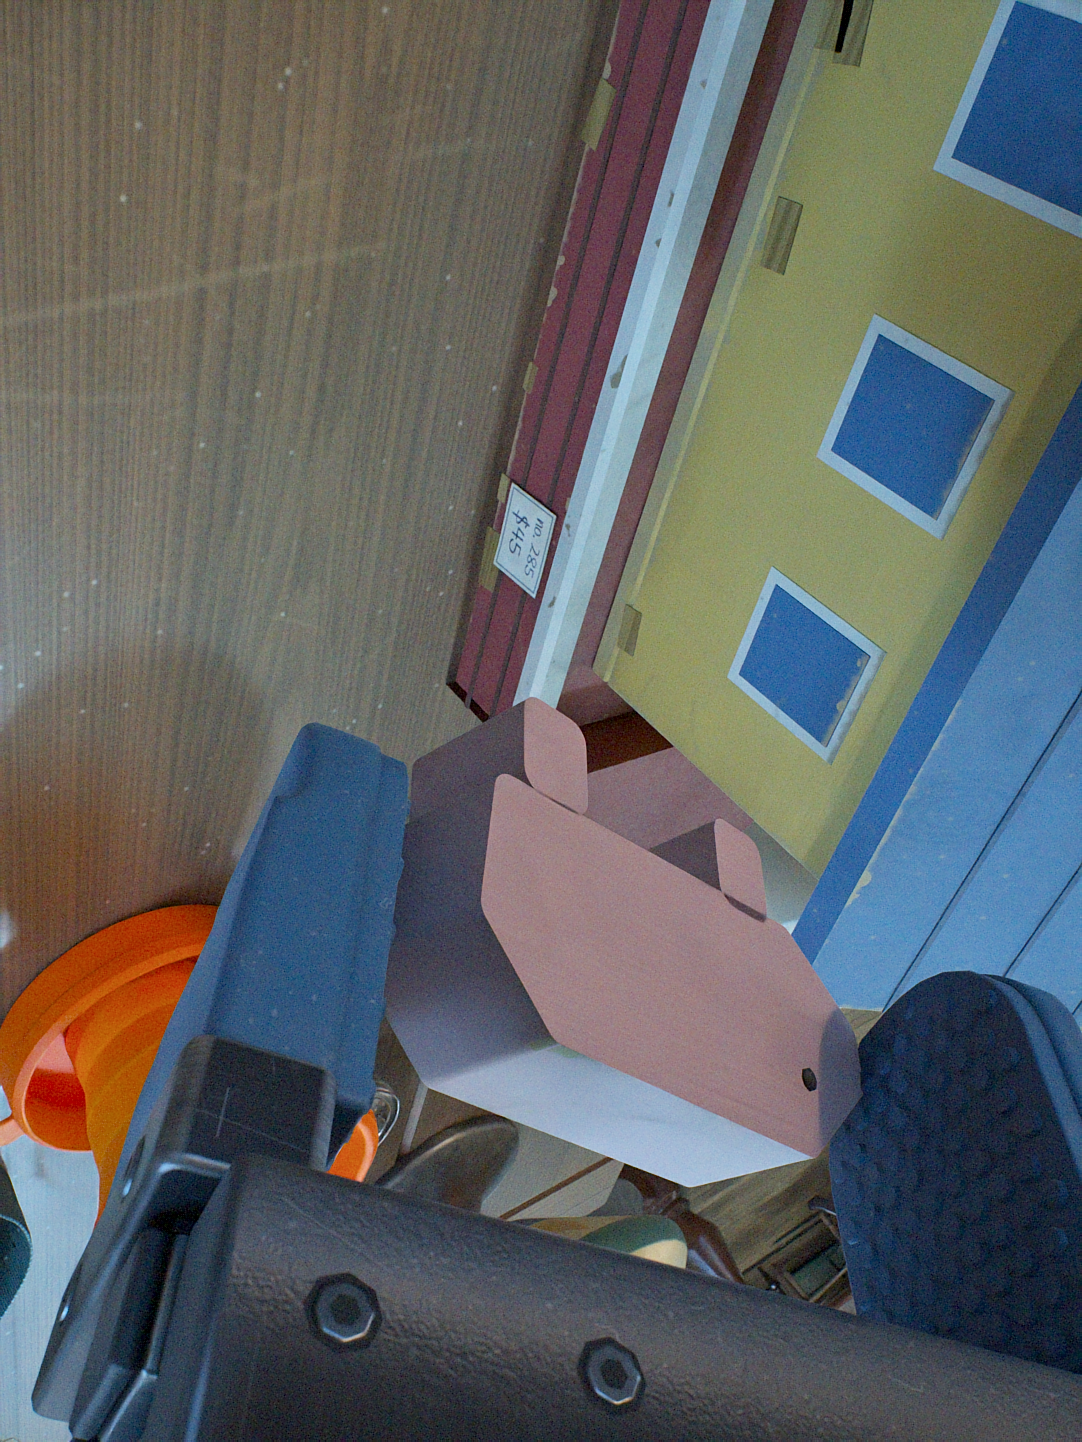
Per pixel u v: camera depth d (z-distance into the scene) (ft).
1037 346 0.756
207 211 0.793
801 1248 18.114
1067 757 0.817
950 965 0.942
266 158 0.795
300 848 0.357
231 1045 0.294
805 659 0.950
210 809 1.138
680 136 0.837
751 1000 0.494
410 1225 0.261
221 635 1.018
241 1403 0.221
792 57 0.842
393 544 1.070
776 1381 0.274
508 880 0.407
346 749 0.400
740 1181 13.537
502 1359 0.249
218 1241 0.243
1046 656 0.763
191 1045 0.292
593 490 0.988
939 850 0.863
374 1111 1.571
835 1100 0.514
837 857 0.886
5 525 0.844
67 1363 0.324
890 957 0.931
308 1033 0.310
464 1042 0.411
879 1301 0.481
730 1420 0.262
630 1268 0.278
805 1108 0.493
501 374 1.024
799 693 0.962
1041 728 0.799
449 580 1.140
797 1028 0.513
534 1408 0.245
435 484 1.056
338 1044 0.313
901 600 0.873
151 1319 0.264
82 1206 1.420
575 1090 0.427
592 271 0.942
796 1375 0.277
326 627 1.083
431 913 0.407
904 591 0.869
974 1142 0.463
